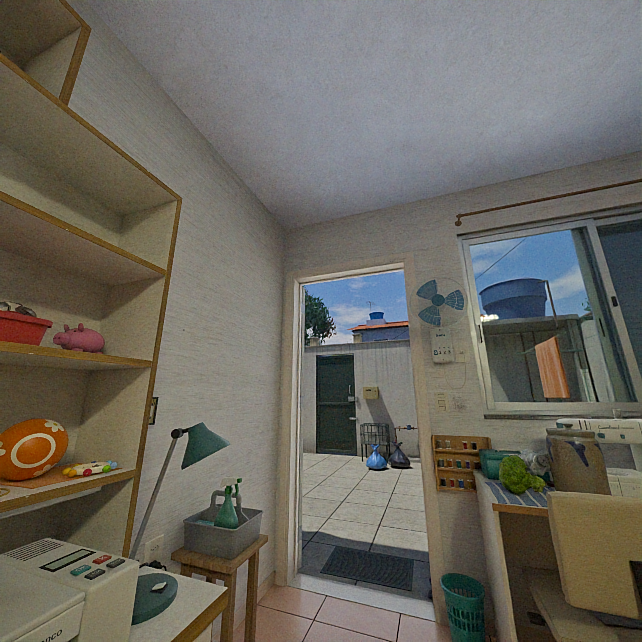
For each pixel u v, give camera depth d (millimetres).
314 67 1297
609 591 786
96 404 912
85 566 485
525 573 1149
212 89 1388
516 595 1439
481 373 1767
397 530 2572
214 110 1490
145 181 947
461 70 1311
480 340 1819
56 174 916
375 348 6217
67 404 891
